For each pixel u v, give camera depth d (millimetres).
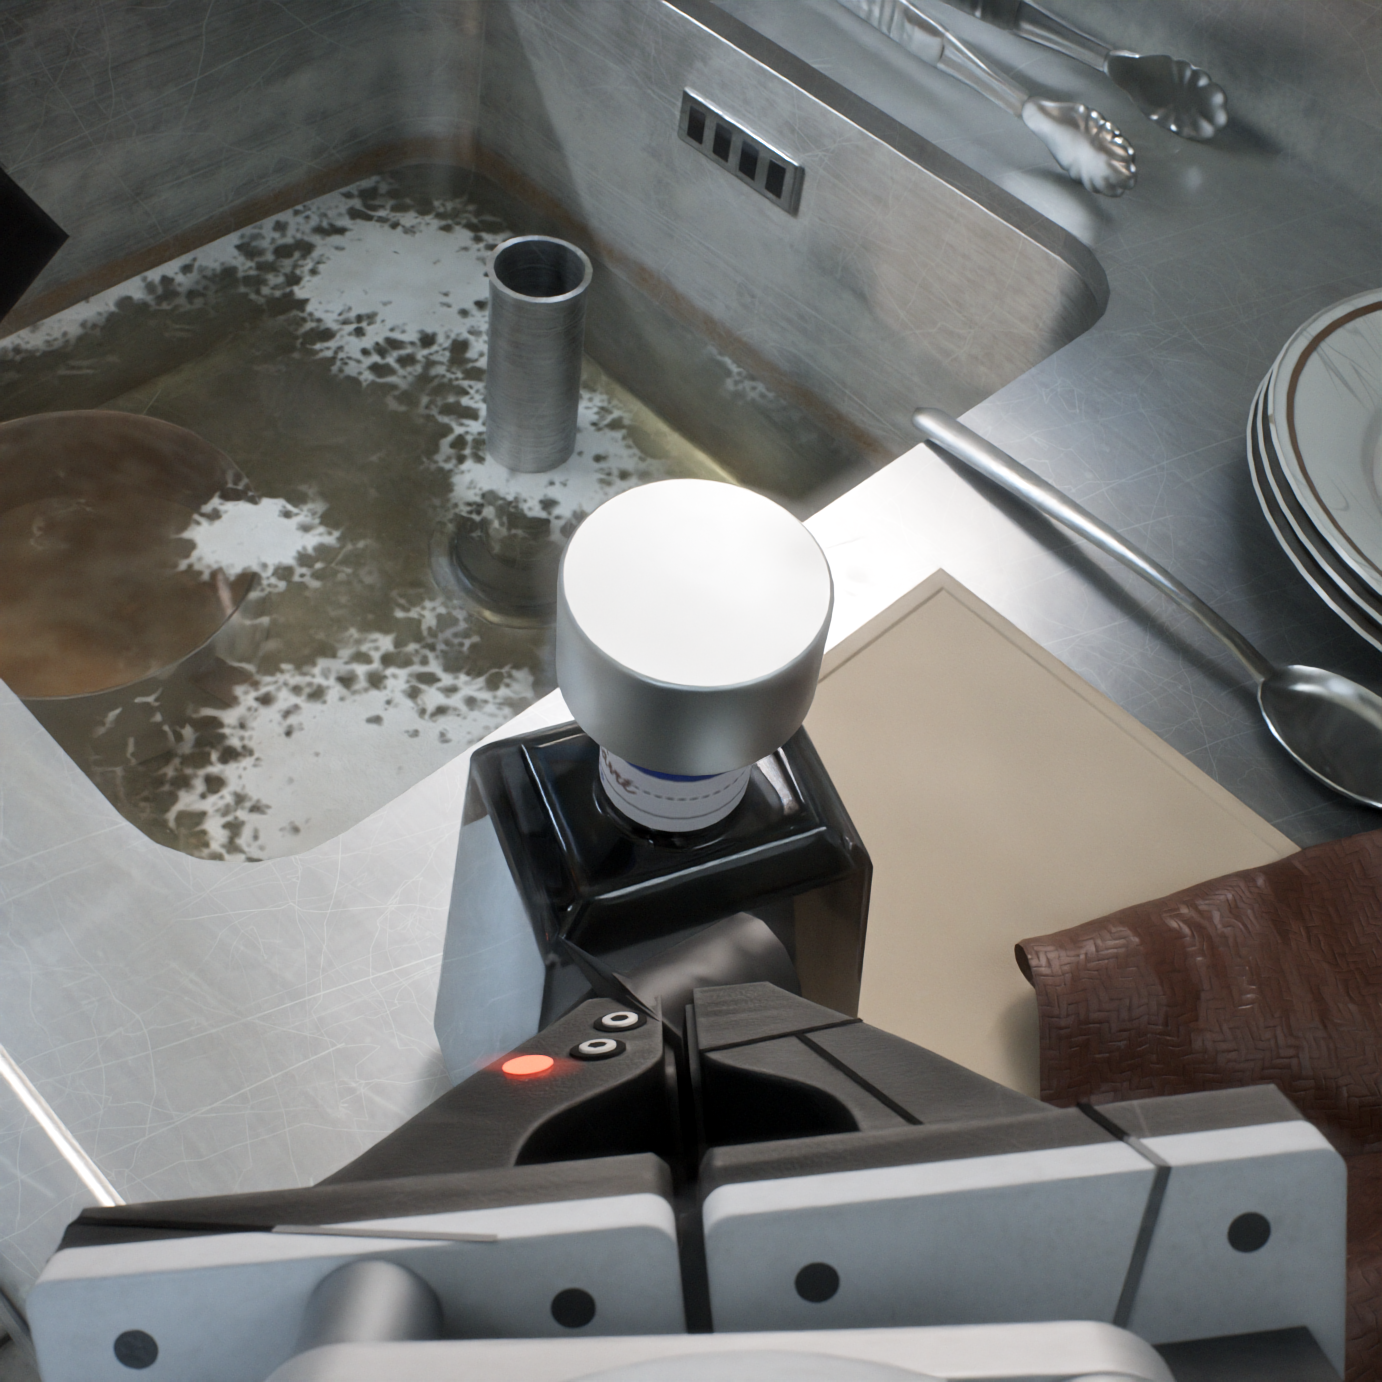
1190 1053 390
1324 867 433
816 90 670
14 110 681
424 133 853
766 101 693
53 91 688
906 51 680
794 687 239
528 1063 164
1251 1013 393
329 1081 380
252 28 742
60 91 691
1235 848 447
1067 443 543
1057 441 543
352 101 813
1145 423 553
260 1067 380
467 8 798
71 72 689
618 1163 117
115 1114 369
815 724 456
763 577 242
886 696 465
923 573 499
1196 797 456
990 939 421
